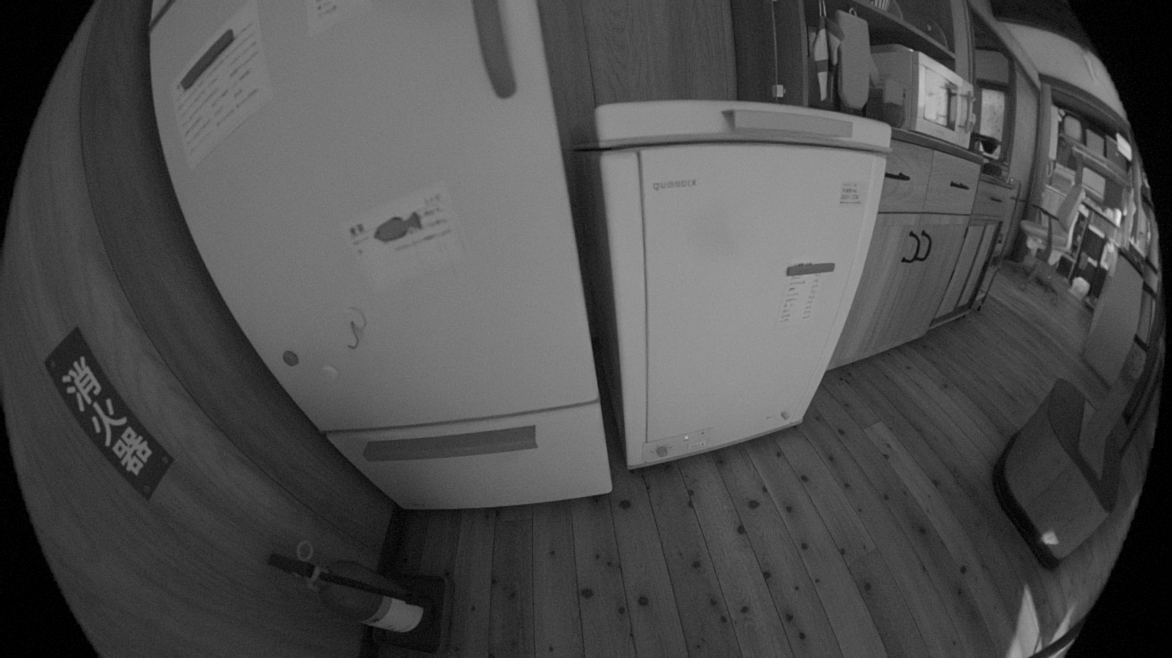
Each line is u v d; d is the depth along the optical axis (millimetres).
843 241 437
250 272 290
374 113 228
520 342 401
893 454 609
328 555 421
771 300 494
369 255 310
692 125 326
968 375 695
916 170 490
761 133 333
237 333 353
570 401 474
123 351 132
